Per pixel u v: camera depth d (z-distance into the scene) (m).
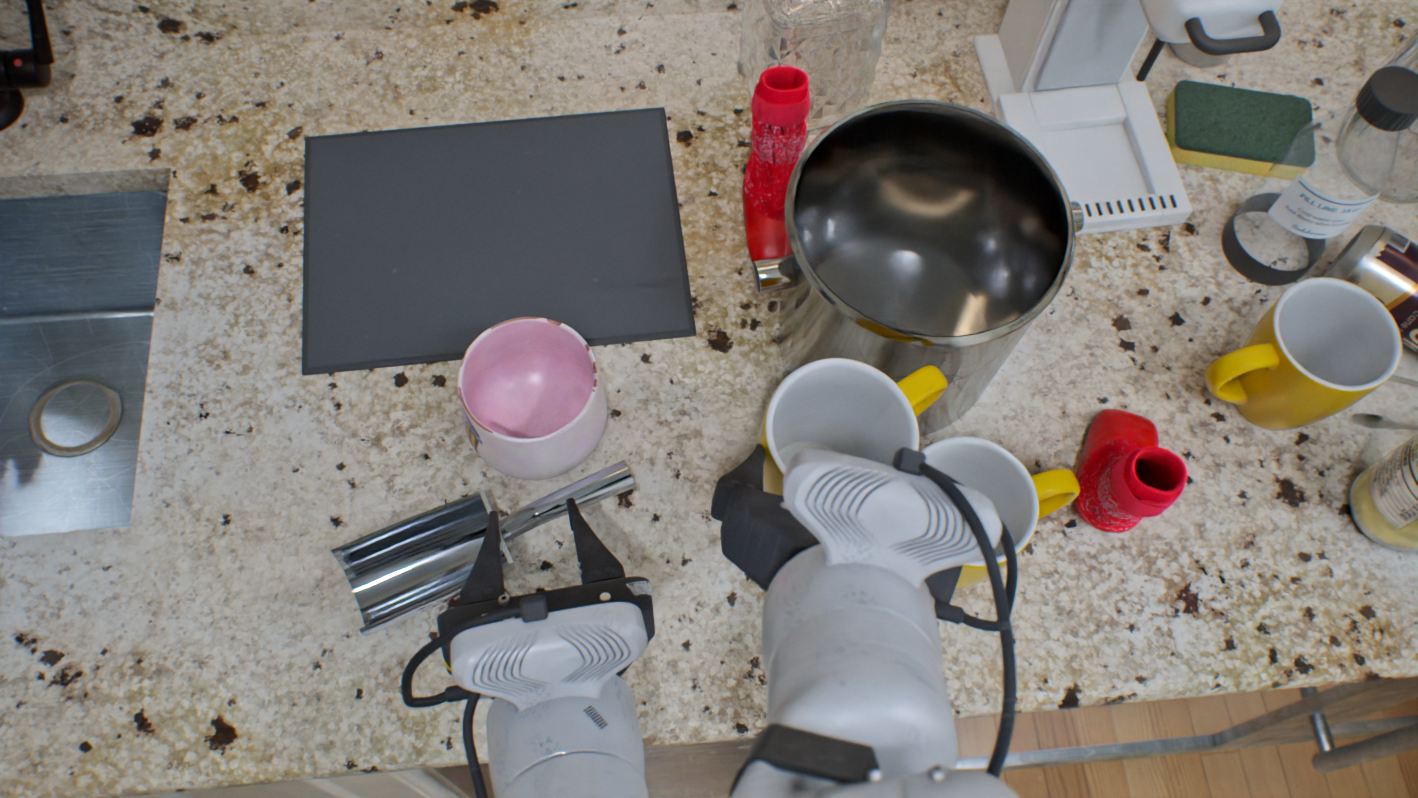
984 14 1.082
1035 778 1.692
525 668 0.553
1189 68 1.064
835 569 0.493
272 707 0.804
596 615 0.561
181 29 1.028
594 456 0.888
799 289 0.789
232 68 1.027
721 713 0.813
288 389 0.902
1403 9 1.102
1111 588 0.859
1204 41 0.760
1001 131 0.812
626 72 1.040
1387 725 1.582
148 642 0.819
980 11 1.083
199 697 0.805
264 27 1.035
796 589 0.493
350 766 0.794
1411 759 1.722
